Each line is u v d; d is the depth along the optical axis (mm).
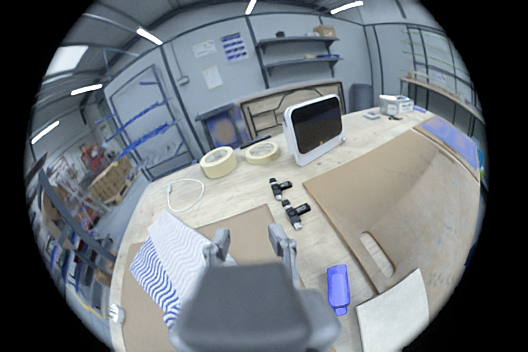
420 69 774
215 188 402
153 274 202
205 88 1657
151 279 191
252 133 2022
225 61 1520
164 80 1435
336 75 1879
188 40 1226
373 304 78
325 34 1273
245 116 1862
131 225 349
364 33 1390
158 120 1696
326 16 1238
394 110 458
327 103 338
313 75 1837
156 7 1680
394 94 1641
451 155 161
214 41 1328
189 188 438
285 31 1395
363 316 73
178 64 1377
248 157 446
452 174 123
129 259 235
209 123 1866
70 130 2192
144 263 226
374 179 255
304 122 328
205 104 1774
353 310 96
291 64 1699
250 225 274
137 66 1176
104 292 493
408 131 341
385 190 222
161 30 2826
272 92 1827
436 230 93
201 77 1563
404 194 191
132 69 1167
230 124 1929
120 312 87
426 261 73
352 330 68
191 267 214
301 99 1932
